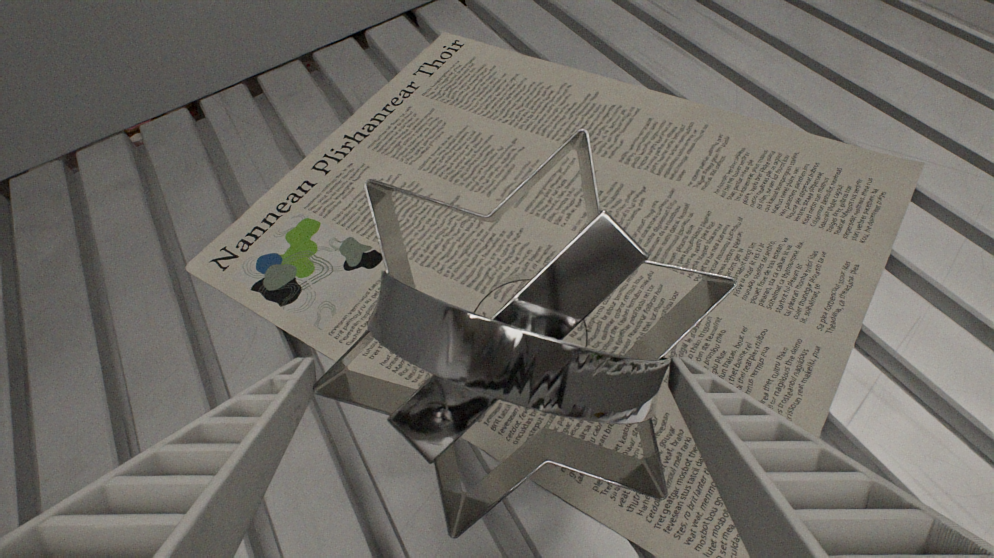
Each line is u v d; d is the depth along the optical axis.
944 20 0.340
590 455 0.154
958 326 0.231
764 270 0.256
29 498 0.244
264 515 0.233
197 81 0.372
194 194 0.328
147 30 0.340
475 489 0.163
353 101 0.360
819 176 0.282
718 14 0.380
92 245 0.331
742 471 0.103
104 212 0.328
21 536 0.084
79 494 0.092
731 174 0.290
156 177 0.341
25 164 0.354
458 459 0.236
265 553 0.224
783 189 0.280
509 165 0.311
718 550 0.196
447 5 0.410
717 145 0.302
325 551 0.210
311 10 0.378
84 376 0.266
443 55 0.376
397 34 0.397
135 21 0.334
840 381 0.224
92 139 0.364
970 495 0.197
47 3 0.310
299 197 0.316
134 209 0.326
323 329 0.265
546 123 0.327
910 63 0.328
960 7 0.343
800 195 0.277
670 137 0.309
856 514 0.089
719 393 0.126
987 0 0.351
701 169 0.294
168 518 0.087
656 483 0.148
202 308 0.281
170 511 0.096
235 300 0.281
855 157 0.286
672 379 0.143
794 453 0.107
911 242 0.256
